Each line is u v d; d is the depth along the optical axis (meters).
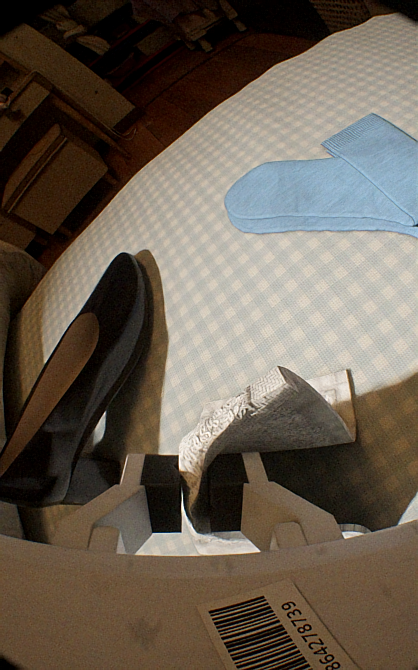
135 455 0.093
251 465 0.089
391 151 0.213
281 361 0.228
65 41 1.414
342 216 0.228
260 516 0.077
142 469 0.086
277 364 0.229
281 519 0.071
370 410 0.187
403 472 0.166
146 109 1.710
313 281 0.229
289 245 0.247
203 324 0.272
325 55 0.301
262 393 0.079
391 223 0.207
